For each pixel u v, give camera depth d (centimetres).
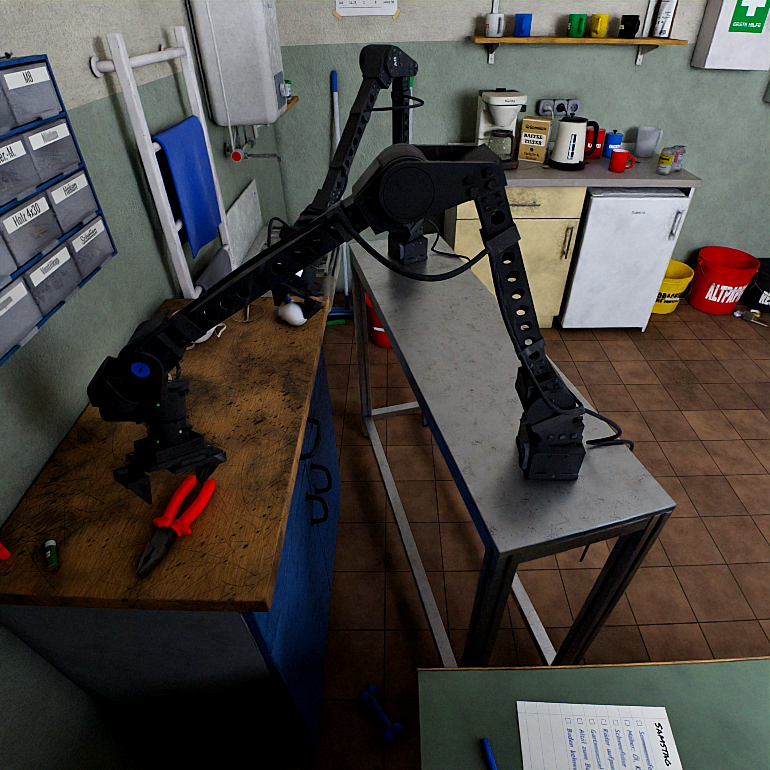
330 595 147.4
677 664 68.8
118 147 108.6
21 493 79.1
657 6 218.4
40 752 79.5
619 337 271.2
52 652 79.6
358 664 140.2
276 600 81.6
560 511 75.0
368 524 178.6
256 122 163.3
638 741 61.4
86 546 71.2
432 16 223.6
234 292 57.2
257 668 81.3
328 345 271.4
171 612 68.2
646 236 233.0
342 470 199.4
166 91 132.3
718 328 276.6
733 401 226.3
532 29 226.2
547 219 232.6
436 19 224.4
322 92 245.2
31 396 82.0
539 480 79.9
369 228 292.0
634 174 222.8
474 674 69.1
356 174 271.7
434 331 116.2
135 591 65.6
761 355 254.9
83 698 92.5
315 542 122.1
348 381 245.5
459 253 244.6
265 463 83.8
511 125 231.3
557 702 65.7
